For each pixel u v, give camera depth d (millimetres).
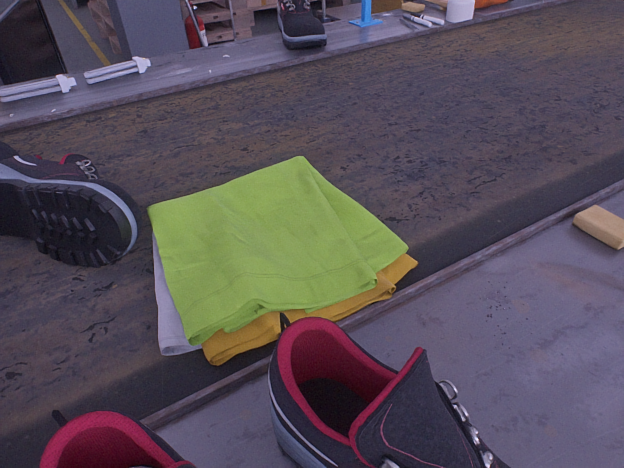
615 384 449
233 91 1070
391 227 653
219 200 657
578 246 609
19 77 2059
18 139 907
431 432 281
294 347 387
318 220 625
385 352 486
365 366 370
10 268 608
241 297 490
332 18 4193
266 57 1255
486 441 409
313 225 621
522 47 1258
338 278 548
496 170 764
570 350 481
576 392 443
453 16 1459
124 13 2552
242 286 498
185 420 433
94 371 478
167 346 480
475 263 588
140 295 562
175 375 472
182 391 457
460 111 948
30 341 512
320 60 1223
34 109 1022
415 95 1020
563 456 396
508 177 746
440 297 545
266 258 549
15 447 417
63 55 3765
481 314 523
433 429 282
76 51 3840
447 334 502
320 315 516
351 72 1145
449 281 566
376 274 555
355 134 881
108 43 3994
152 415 425
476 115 931
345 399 412
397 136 870
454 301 540
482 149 821
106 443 345
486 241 623
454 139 854
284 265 560
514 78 1082
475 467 291
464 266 577
